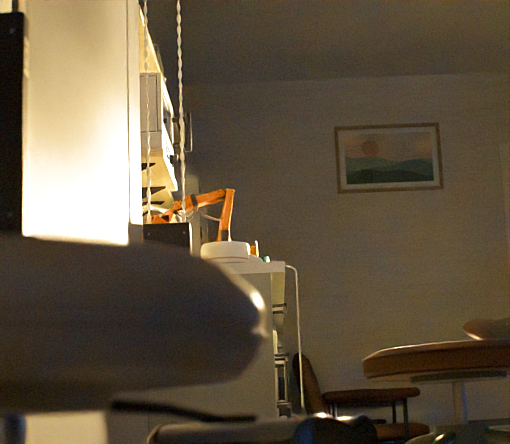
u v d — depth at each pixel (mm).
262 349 3067
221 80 6574
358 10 5566
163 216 3359
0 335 582
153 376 687
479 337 2017
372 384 6273
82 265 605
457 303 6350
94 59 2156
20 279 587
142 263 630
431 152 6517
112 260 620
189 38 5864
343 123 6571
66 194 1800
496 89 6591
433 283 6376
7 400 673
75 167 1900
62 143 1781
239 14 5560
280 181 6512
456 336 6314
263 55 6175
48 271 594
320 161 6529
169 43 5924
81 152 1968
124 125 2594
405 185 6482
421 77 6615
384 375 1959
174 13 5509
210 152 6555
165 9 5452
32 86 1552
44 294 588
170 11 5480
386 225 6447
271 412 3033
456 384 2028
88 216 2014
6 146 1401
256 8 5491
